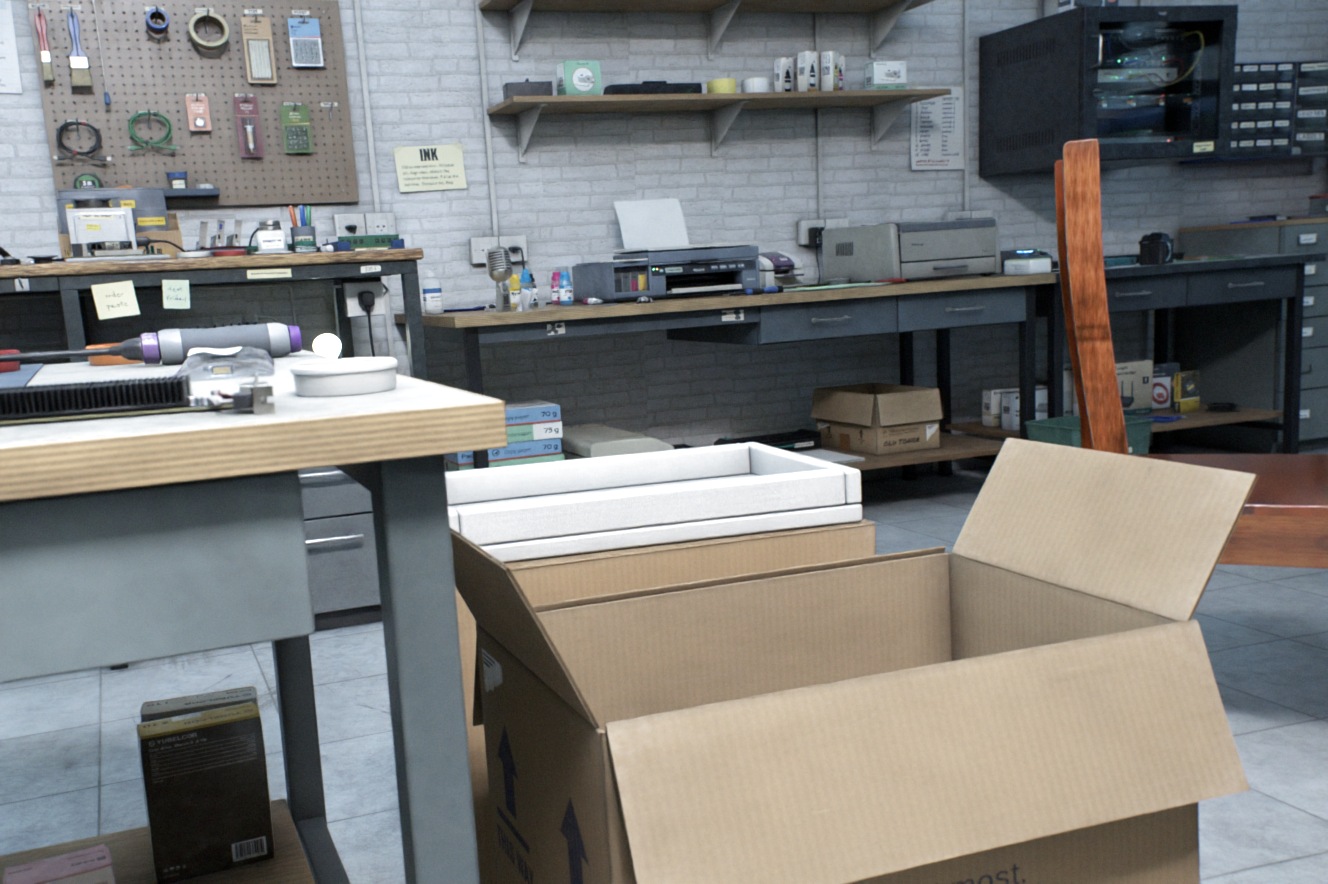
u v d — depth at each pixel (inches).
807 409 157.36
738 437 154.58
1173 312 174.70
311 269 99.71
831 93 141.39
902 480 160.48
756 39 148.13
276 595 26.88
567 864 35.45
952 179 159.87
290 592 26.98
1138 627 39.73
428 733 28.84
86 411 27.67
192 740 49.87
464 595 40.56
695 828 31.46
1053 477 45.17
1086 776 35.19
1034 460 46.37
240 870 51.07
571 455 131.24
